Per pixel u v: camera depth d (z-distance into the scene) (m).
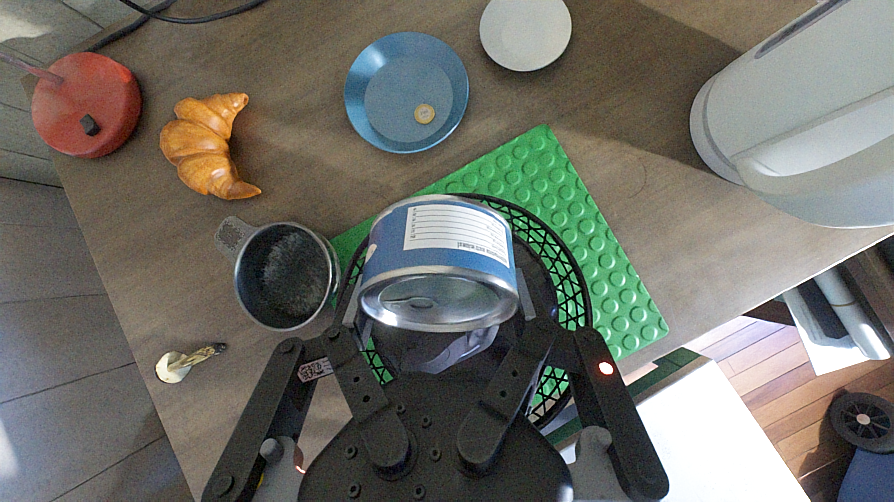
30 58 0.419
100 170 0.375
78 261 0.592
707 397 0.335
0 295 0.473
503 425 0.091
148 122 0.375
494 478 0.087
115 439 0.512
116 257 0.366
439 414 0.103
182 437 0.346
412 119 0.349
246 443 0.097
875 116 0.197
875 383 0.967
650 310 0.319
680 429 0.334
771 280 0.317
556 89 0.345
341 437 0.098
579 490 0.089
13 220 0.532
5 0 0.359
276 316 0.328
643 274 0.326
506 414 0.096
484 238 0.127
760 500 0.324
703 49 0.338
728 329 1.007
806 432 0.971
